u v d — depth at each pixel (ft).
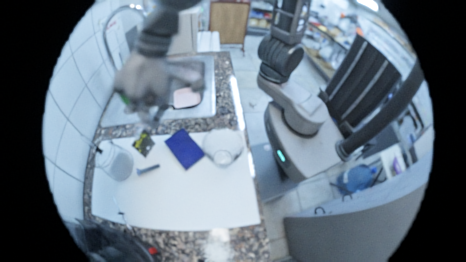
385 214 0.721
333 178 4.206
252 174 1.128
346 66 1.180
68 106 0.579
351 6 7.506
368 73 0.926
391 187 1.092
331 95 1.531
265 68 1.364
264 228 0.904
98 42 0.814
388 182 1.495
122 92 0.536
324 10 9.442
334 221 1.585
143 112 0.641
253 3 9.173
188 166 1.058
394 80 0.642
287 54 1.018
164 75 0.567
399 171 1.649
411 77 0.327
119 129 1.172
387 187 1.255
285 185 3.140
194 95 2.273
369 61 0.849
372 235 0.789
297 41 0.997
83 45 0.546
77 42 0.407
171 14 0.368
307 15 0.764
